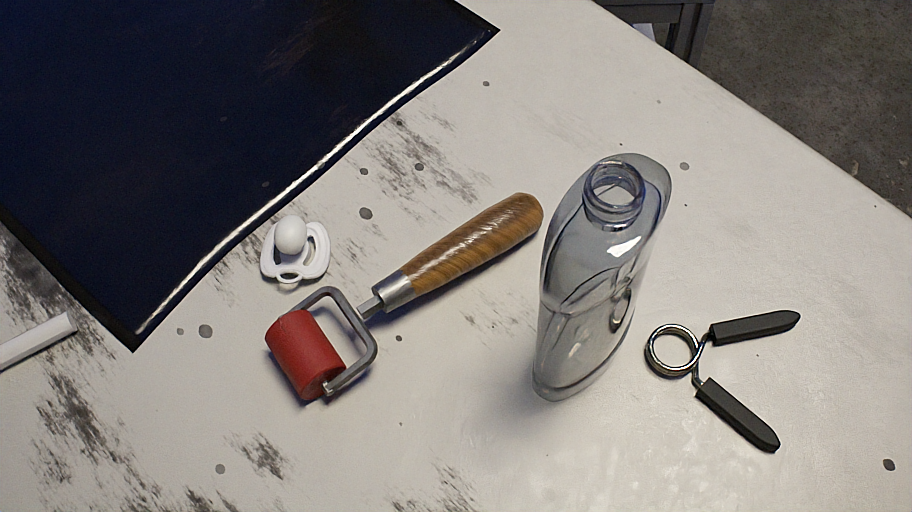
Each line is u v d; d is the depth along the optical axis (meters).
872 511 0.471
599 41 0.674
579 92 0.647
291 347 0.511
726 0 1.686
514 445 0.505
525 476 0.495
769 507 0.477
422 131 0.633
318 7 0.703
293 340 0.513
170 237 0.590
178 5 0.712
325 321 0.554
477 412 0.517
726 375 0.523
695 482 0.488
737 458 0.494
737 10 1.670
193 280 0.572
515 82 0.654
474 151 0.622
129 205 0.606
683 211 0.588
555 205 0.595
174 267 0.577
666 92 0.644
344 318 0.554
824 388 0.514
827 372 0.520
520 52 0.670
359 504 0.489
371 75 0.662
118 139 0.638
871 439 0.495
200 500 0.492
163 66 0.676
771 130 0.622
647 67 0.658
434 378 0.530
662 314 0.547
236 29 0.693
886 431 0.497
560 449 0.503
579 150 0.619
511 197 0.569
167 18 0.704
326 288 0.539
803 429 0.501
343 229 0.591
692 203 0.591
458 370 0.533
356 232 0.589
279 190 0.608
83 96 0.663
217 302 0.563
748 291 0.553
